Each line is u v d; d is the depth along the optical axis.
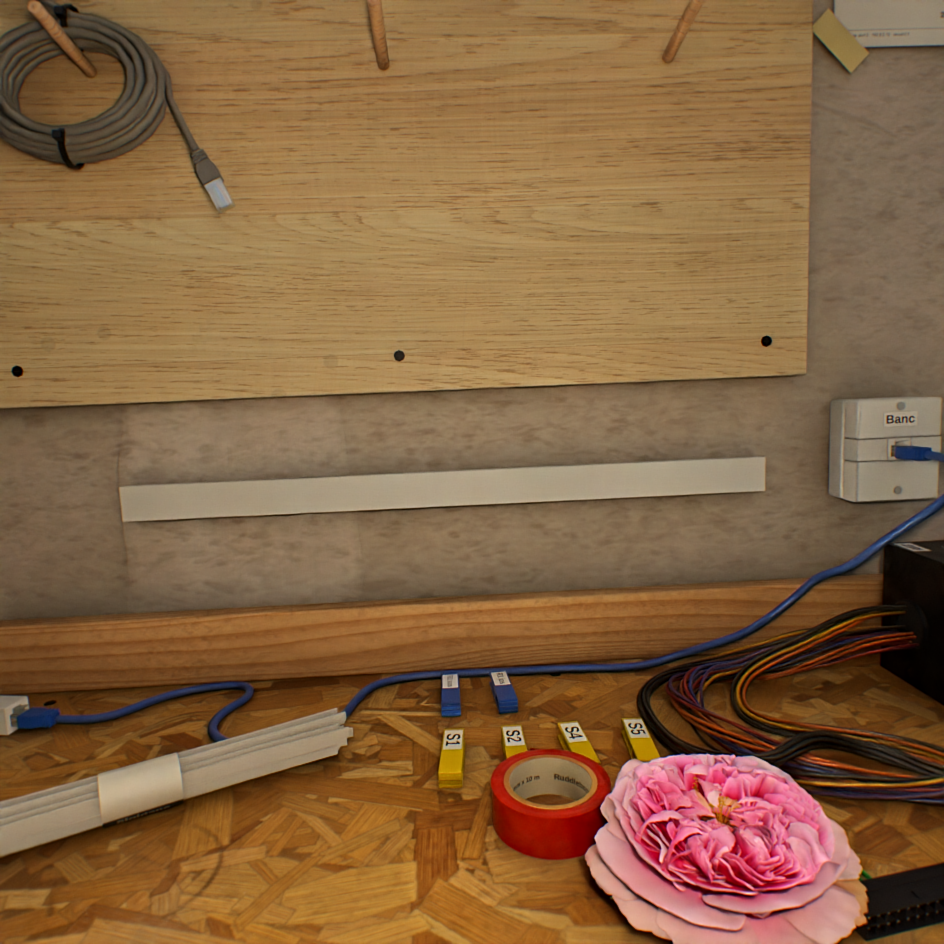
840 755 0.355
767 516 0.508
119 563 0.492
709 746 0.365
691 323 0.473
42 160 0.443
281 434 0.486
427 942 0.246
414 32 0.443
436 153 0.452
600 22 0.447
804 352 0.479
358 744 0.386
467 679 0.467
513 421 0.492
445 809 0.323
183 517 0.473
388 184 0.453
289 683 0.472
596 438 0.496
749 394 0.496
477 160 0.454
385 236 0.457
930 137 0.479
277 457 0.488
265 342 0.463
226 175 0.449
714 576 0.512
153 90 0.411
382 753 0.376
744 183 0.463
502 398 0.489
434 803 0.328
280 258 0.456
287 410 0.484
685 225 0.465
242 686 0.462
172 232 0.452
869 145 0.478
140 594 0.496
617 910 0.257
